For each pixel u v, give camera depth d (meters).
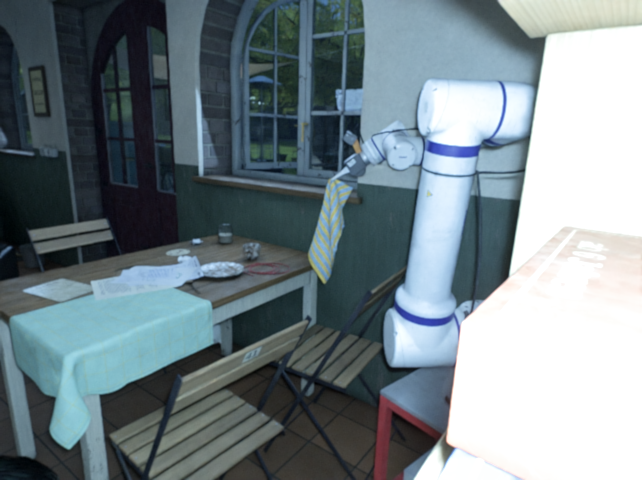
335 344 1.453
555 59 0.403
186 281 1.600
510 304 0.188
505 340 0.159
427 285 1.007
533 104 0.831
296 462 1.715
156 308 1.367
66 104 3.514
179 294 1.491
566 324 0.170
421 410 1.149
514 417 0.162
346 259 2.022
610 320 0.175
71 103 3.551
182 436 1.216
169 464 1.114
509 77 1.461
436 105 0.823
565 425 0.151
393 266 1.874
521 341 0.156
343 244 2.016
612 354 0.147
